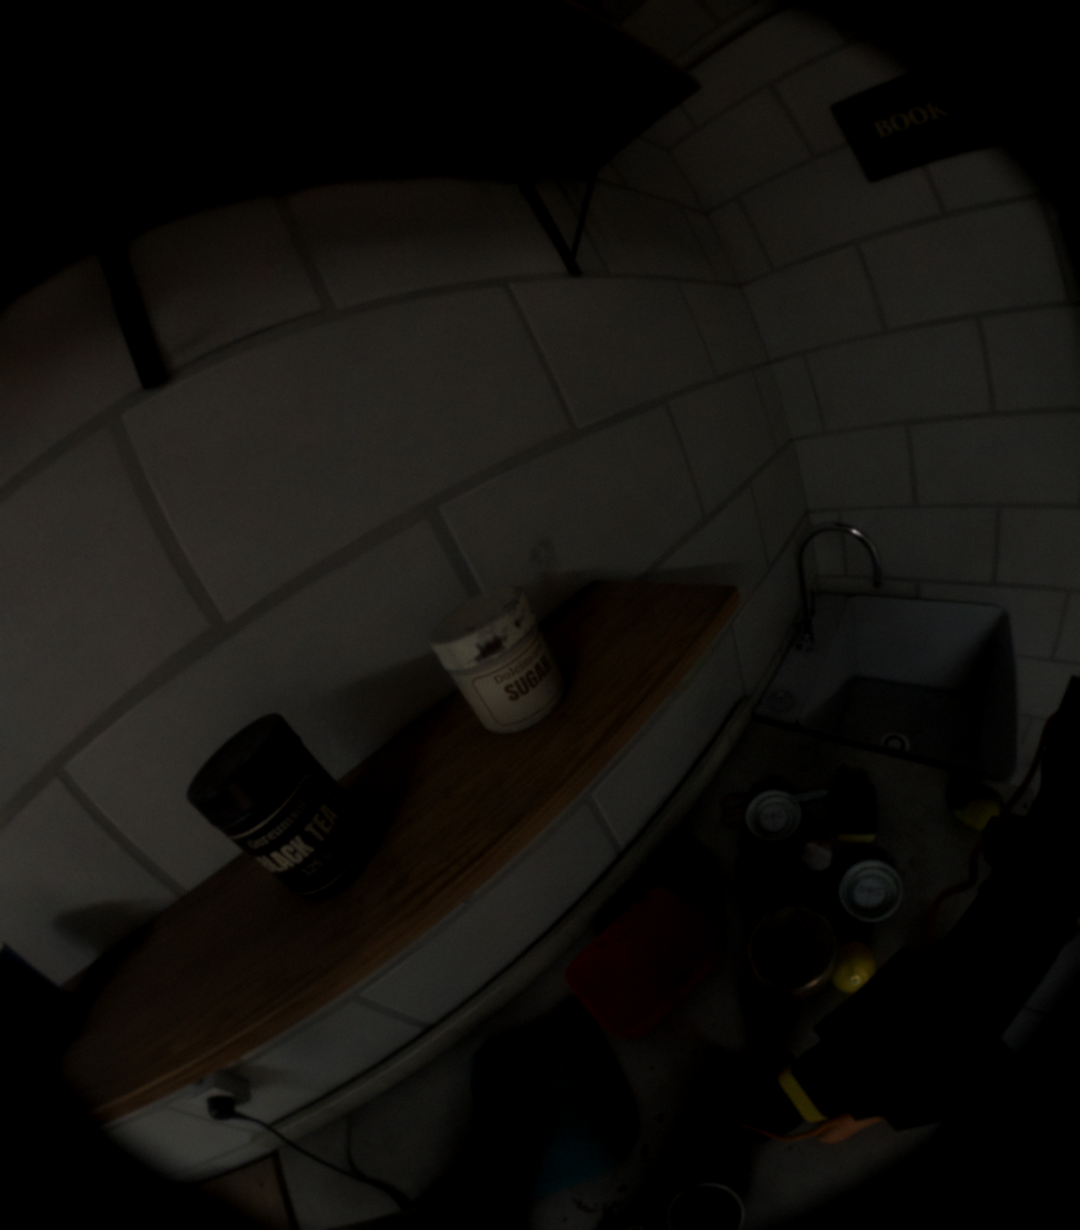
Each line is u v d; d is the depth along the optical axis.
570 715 0.282
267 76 0.092
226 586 0.274
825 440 0.822
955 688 0.745
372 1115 0.289
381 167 0.275
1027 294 0.239
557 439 0.451
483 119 0.231
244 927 0.193
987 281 0.295
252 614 0.290
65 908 0.163
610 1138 0.208
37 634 0.175
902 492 0.719
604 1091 0.281
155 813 0.236
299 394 0.289
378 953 0.164
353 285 0.295
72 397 0.170
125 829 0.217
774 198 0.516
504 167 0.328
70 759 0.192
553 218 0.413
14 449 0.144
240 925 0.196
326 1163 0.191
